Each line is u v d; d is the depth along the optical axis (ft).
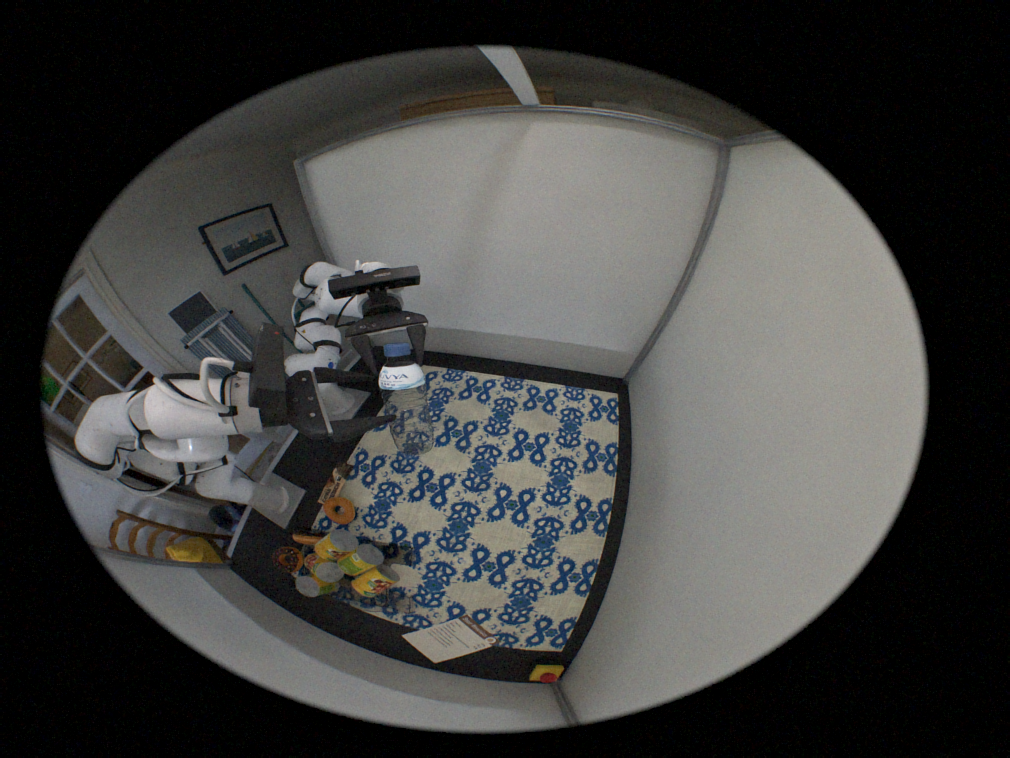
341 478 2.115
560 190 1.239
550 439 2.450
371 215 1.696
